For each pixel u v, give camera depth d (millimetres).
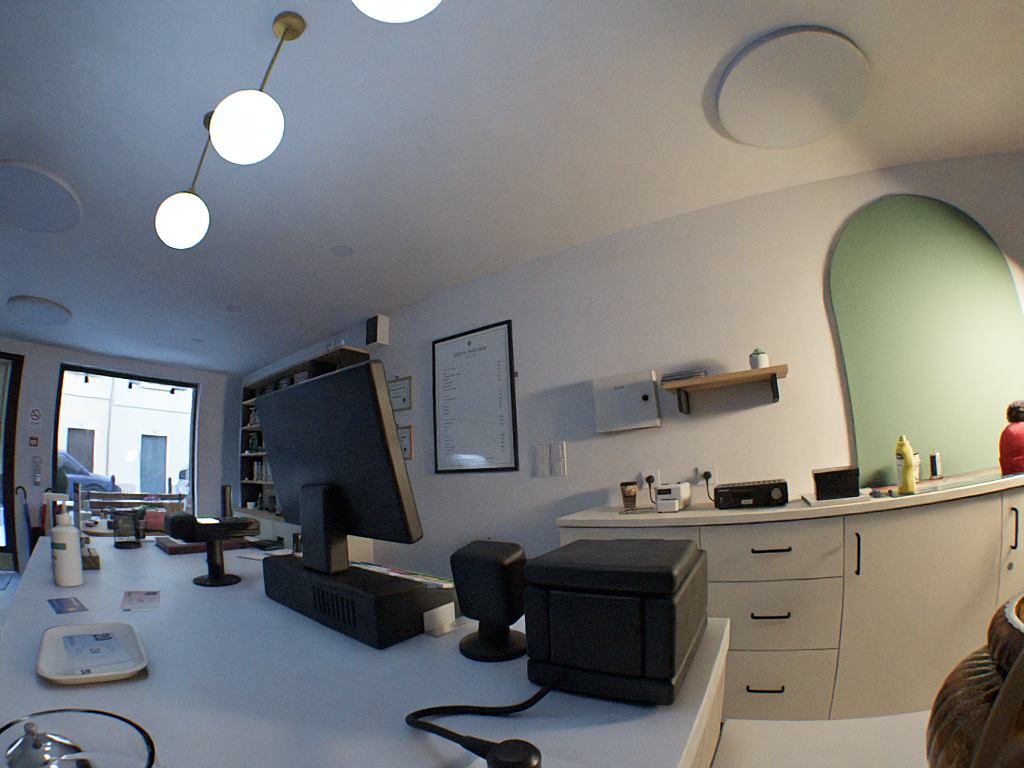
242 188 1471
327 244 2035
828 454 1429
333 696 317
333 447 549
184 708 242
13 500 2212
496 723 285
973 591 738
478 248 2230
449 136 1372
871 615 943
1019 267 919
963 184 1074
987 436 1001
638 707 290
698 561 399
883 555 962
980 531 765
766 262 1651
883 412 1295
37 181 936
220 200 1512
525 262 2412
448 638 479
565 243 2213
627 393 1906
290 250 2039
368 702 313
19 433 2374
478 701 323
